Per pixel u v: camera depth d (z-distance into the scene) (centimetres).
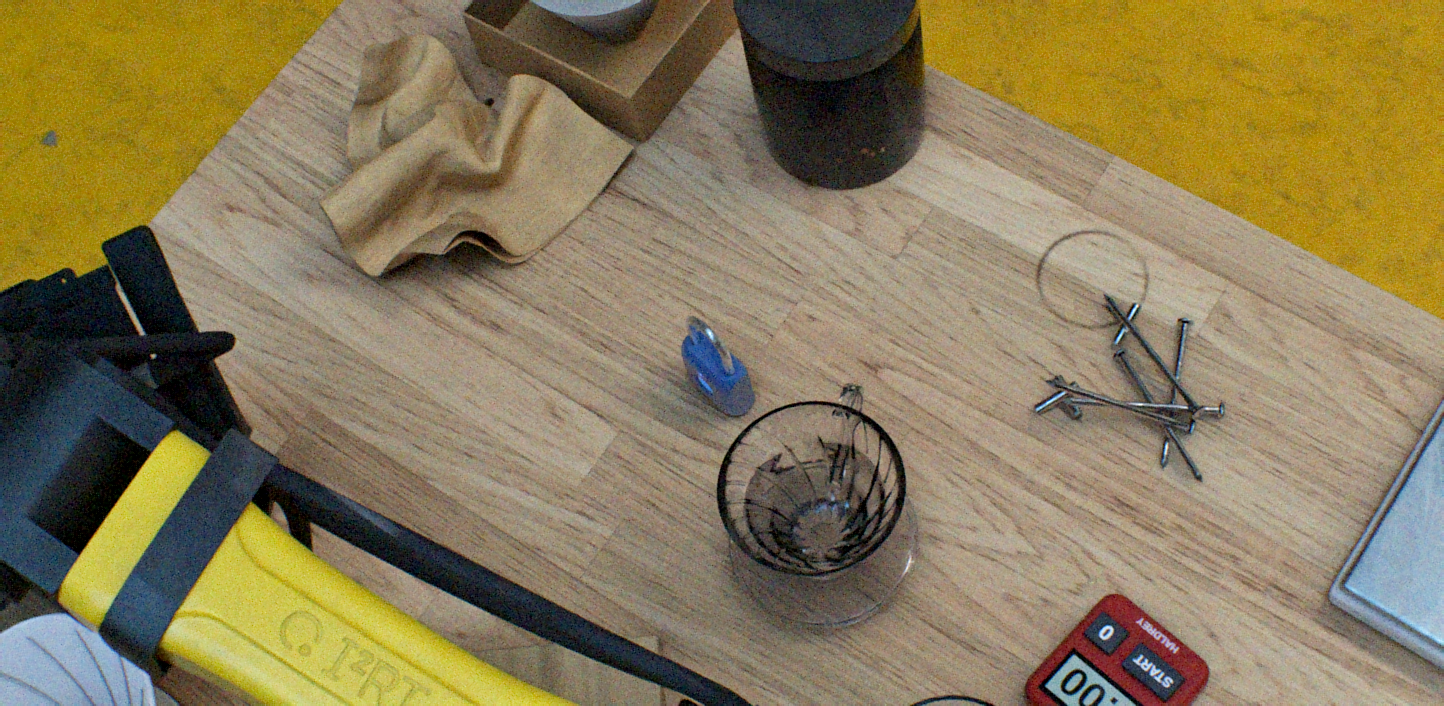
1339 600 95.2
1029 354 105.7
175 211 117.7
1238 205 213.4
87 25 248.1
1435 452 96.9
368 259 111.5
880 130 107.7
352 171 117.3
